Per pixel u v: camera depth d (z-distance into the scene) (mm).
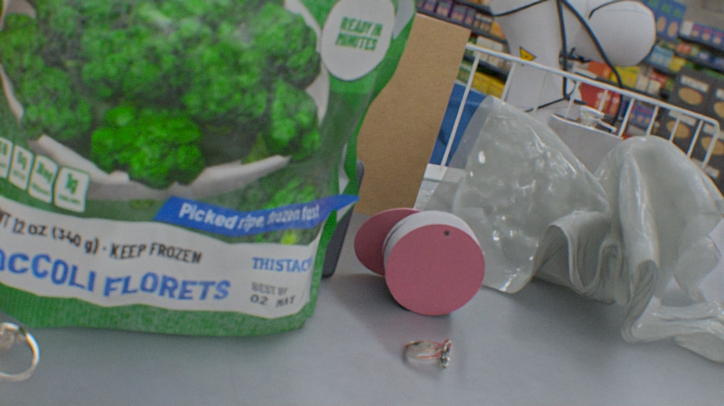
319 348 313
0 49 244
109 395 240
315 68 267
